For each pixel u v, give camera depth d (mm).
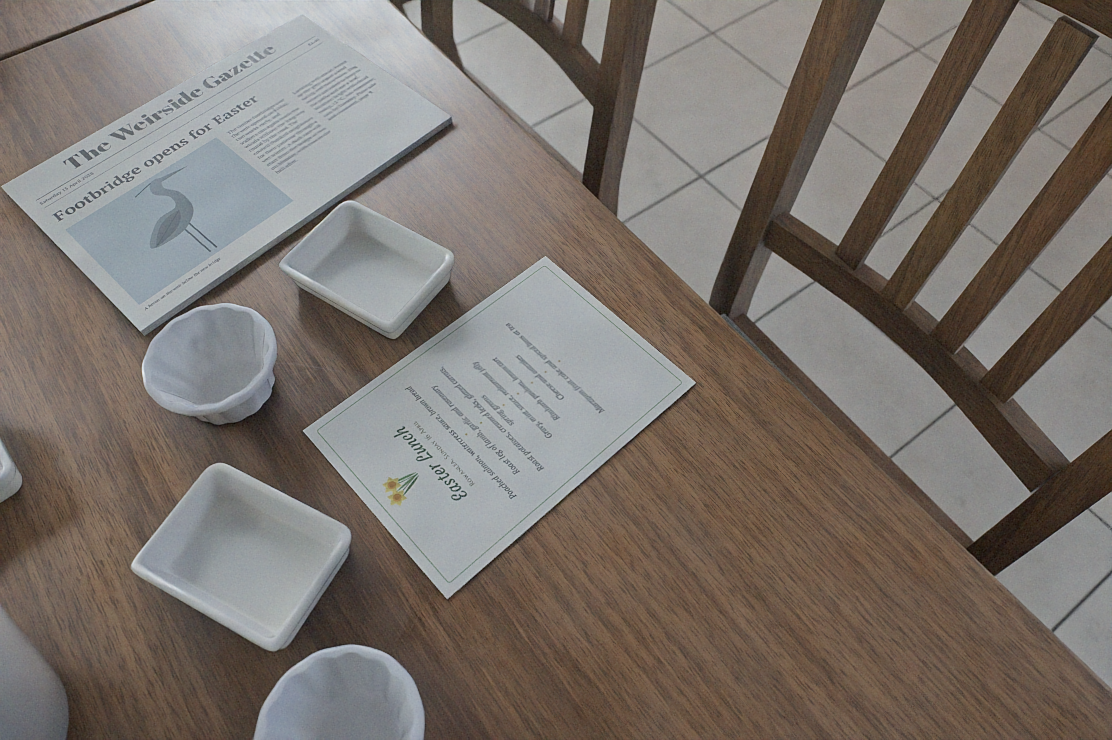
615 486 500
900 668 442
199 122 664
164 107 674
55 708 409
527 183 633
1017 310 1495
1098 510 1291
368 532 486
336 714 428
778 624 455
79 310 574
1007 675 440
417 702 397
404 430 520
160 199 620
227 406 486
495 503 493
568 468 505
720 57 1875
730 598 463
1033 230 634
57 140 664
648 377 539
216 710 435
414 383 538
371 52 718
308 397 535
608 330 559
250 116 668
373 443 515
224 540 478
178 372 522
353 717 427
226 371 540
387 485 500
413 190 631
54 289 584
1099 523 1280
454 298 576
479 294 578
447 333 559
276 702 399
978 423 737
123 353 555
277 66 700
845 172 1681
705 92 1814
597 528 486
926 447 1352
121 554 480
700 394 533
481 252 598
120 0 761
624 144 982
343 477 503
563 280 582
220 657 449
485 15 1966
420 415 526
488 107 679
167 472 508
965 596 462
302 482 503
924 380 1419
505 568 474
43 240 608
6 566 477
